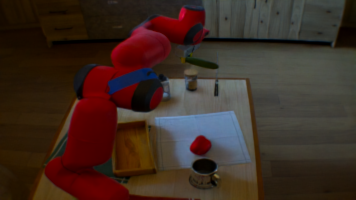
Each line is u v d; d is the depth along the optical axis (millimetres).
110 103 735
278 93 2680
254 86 2770
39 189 1175
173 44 3408
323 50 3229
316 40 3223
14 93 2854
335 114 2434
